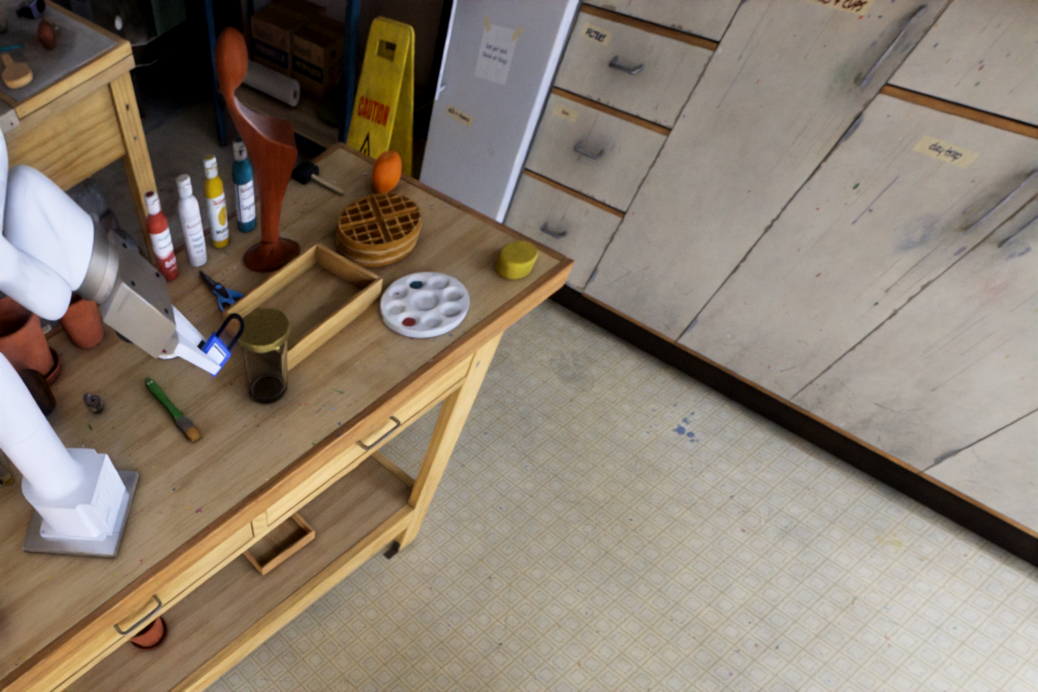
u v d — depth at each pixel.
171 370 0.827
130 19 2.392
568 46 1.371
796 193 1.225
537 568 1.531
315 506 1.420
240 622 1.325
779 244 1.293
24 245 0.458
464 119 1.647
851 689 1.300
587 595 1.481
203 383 0.807
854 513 1.459
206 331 0.849
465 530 1.609
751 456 1.565
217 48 0.638
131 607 0.714
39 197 0.441
